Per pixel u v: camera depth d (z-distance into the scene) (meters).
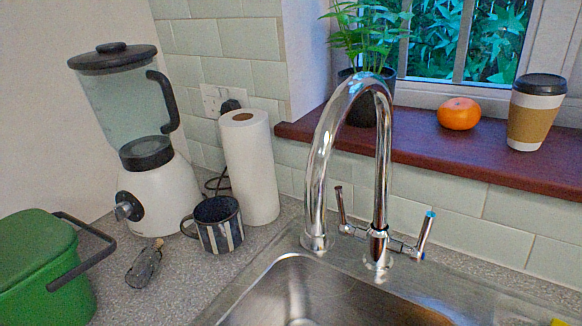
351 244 0.627
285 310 0.664
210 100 0.784
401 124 0.631
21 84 0.605
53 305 0.472
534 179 0.446
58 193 0.696
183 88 0.838
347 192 0.683
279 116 0.697
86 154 0.726
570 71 0.529
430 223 0.481
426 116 0.653
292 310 0.674
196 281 0.586
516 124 0.492
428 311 0.501
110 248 0.506
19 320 0.441
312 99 0.732
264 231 0.685
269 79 0.665
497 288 0.515
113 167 0.783
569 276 0.503
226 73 0.726
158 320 0.524
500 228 0.532
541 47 0.535
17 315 0.436
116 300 0.565
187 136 0.926
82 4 0.658
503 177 0.467
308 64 0.688
